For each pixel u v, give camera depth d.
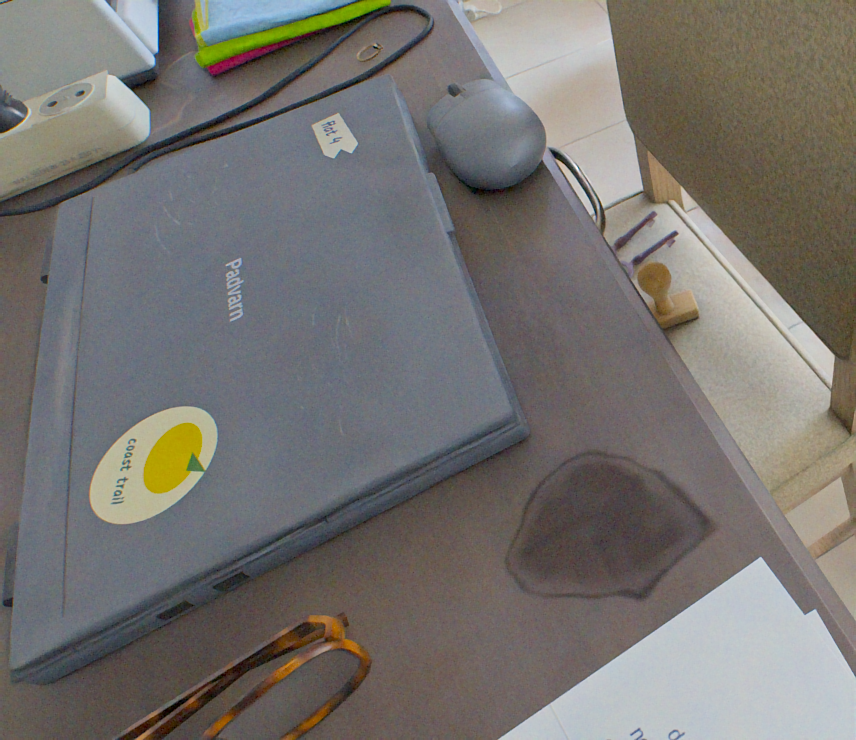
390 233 0.351
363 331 0.314
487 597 0.269
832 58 0.360
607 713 0.243
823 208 0.444
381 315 0.320
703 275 0.714
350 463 0.276
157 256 0.349
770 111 0.442
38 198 0.421
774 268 0.548
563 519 0.287
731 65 0.460
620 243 0.731
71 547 0.256
